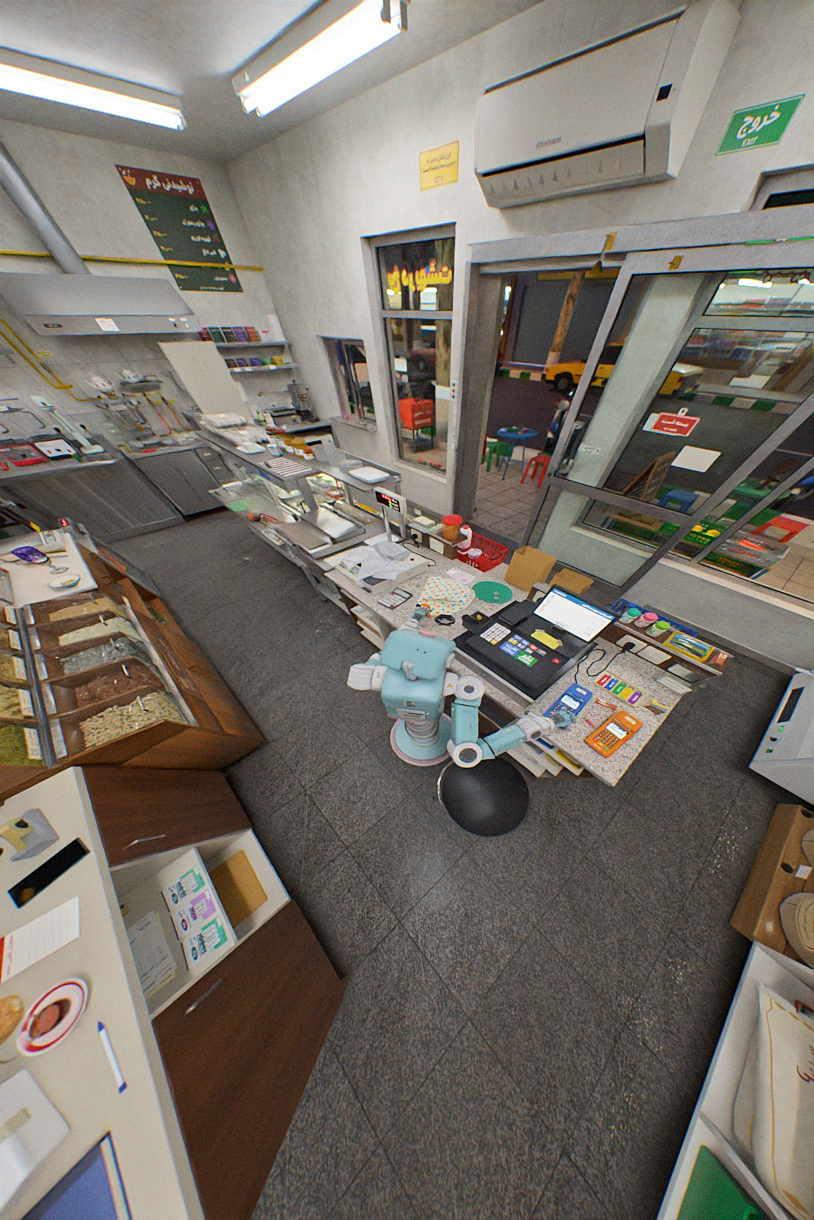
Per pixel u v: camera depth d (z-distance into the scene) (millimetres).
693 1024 1080
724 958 1190
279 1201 861
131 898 983
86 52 1333
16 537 1712
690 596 2222
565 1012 1096
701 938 1228
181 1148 517
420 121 1500
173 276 2592
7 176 1851
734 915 1267
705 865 1390
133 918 951
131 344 2711
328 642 2295
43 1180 488
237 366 3241
